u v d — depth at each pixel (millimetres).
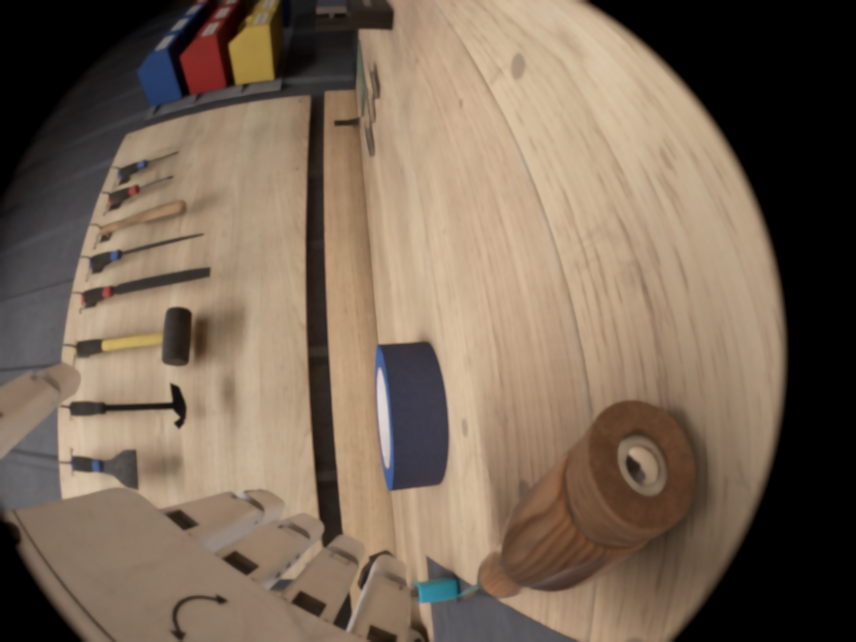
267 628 50
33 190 785
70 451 578
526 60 89
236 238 724
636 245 66
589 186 80
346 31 1051
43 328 674
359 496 621
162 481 592
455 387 226
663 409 61
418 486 271
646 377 68
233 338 672
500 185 135
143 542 54
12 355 643
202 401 638
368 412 660
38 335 668
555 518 57
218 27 668
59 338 673
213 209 740
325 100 858
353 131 828
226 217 736
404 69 269
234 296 692
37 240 732
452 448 238
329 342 686
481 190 156
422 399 246
